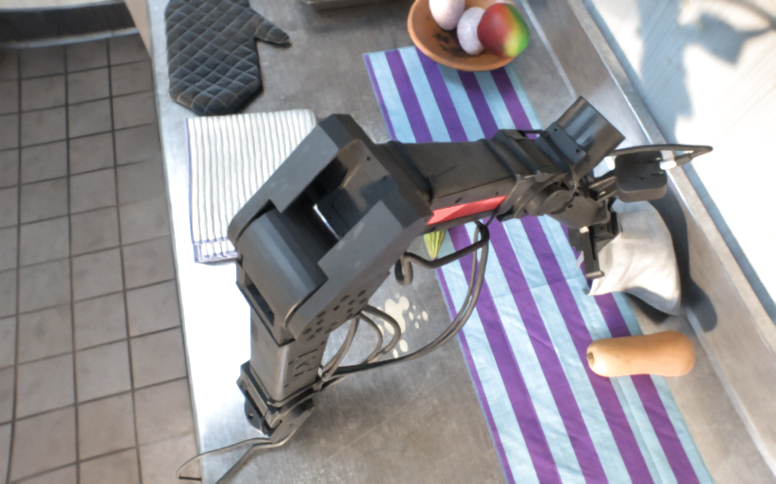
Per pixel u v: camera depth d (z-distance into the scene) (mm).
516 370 681
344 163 325
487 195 388
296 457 623
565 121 514
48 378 1499
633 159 542
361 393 659
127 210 1741
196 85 831
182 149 797
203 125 790
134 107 1921
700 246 684
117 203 1753
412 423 648
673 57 710
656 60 743
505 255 751
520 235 767
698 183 718
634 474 635
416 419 650
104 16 1992
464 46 875
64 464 1409
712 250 666
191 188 743
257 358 459
